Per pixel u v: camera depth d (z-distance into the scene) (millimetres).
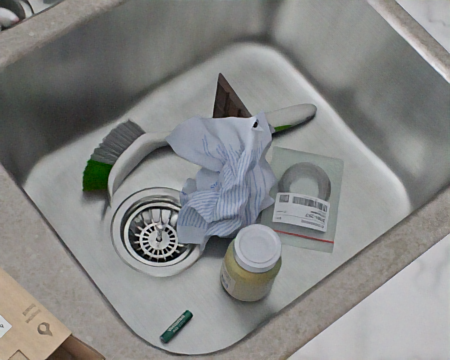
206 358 766
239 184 957
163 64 1090
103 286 995
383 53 1004
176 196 1065
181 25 1051
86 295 781
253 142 928
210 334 984
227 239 1042
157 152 1085
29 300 684
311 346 784
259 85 1146
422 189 1060
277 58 1160
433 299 818
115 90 1061
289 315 793
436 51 949
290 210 1044
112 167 1026
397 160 1084
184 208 1016
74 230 1025
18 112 961
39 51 909
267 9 1112
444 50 950
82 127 1067
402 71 993
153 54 1057
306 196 1054
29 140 1017
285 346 778
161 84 1113
